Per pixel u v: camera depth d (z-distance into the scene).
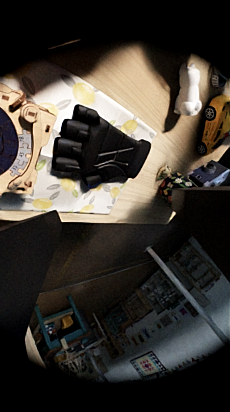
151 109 0.237
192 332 4.685
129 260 3.223
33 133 0.127
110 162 0.227
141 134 0.260
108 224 1.882
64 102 0.168
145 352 5.803
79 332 2.278
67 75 0.150
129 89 0.197
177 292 4.885
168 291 5.076
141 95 0.212
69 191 0.257
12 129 0.120
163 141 0.301
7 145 0.126
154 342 5.598
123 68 0.174
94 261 2.346
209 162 0.464
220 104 0.269
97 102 0.188
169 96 0.237
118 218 0.397
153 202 0.443
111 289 4.040
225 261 0.050
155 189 0.402
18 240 0.051
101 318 6.843
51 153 0.200
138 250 3.115
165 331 5.358
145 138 0.270
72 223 1.517
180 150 0.351
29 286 0.053
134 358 6.128
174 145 0.327
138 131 0.252
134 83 0.195
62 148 0.188
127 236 2.400
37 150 0.139
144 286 5.770
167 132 0.290
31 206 0.235
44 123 0.132
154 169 0.345
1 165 0.134
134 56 0.169
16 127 0.121
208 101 0.291
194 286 4.561
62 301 2.764
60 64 0.139
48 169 0.212
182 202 0.071
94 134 0.190
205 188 0.057
